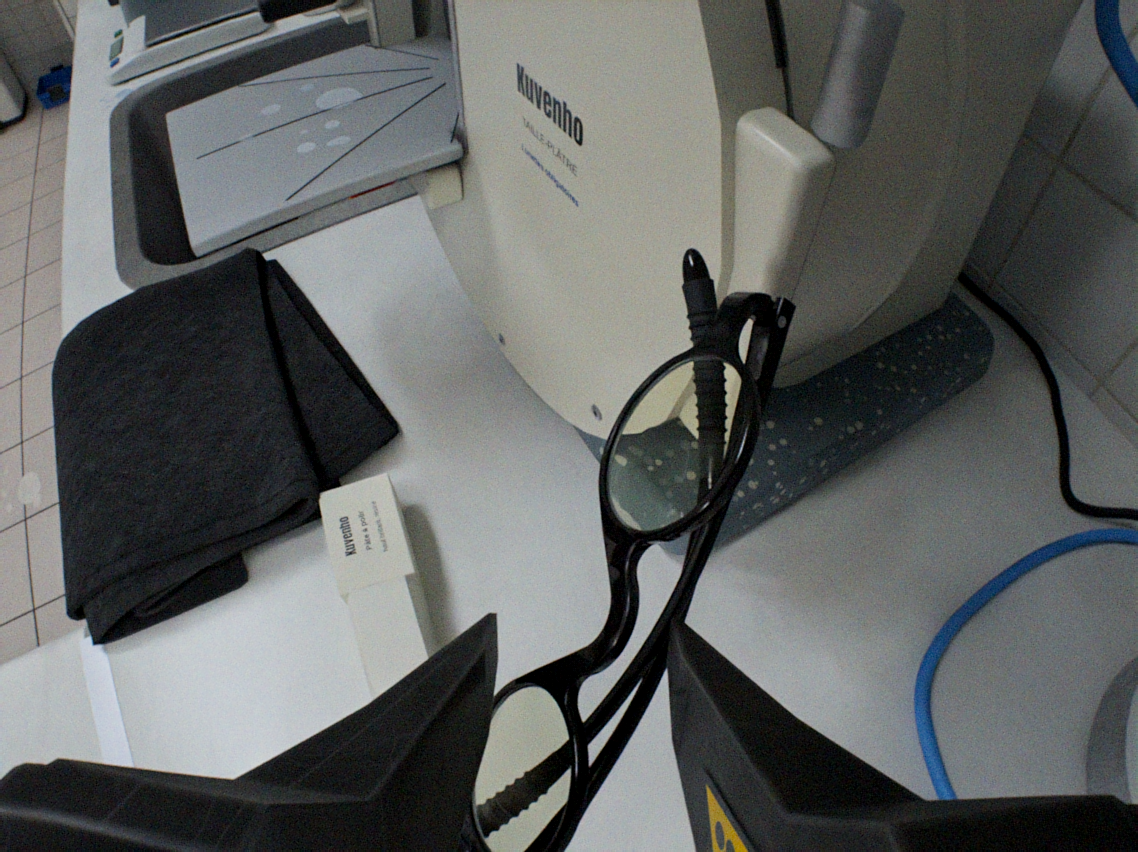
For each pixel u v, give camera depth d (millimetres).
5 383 1549
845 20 107
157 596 300
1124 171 318
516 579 333
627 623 102
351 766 71
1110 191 331
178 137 285
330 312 435
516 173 244
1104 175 330
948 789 260
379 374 405
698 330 128
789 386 357
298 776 68
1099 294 366
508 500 358
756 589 330
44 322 1679
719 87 131
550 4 170
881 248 190
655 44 140
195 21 672
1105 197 336
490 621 116
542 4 173
